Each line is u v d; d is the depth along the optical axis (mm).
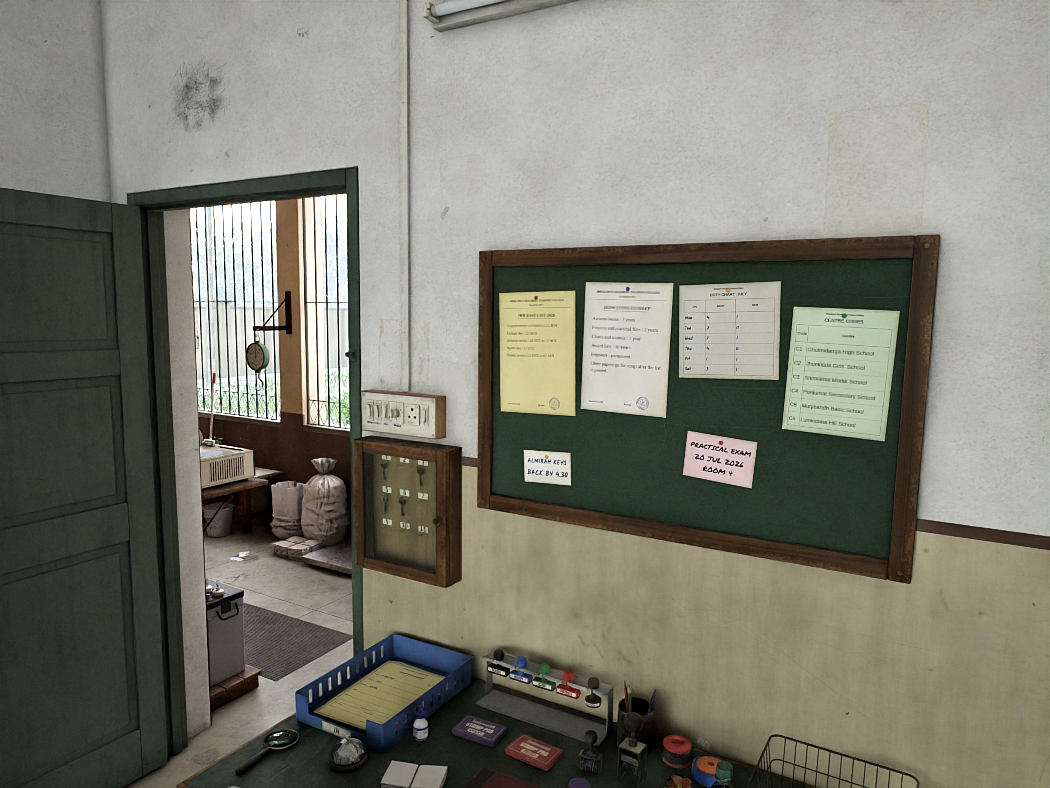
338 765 1551
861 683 1468
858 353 1395
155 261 2600
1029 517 1296
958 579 1362
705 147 1519
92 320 2402
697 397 1565
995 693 1350
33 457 2279
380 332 2019
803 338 1443
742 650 1587
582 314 1684
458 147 1829
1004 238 1274
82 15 2466
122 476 2535
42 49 2367
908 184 1339
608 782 1527
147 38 2404
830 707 1504
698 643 1637
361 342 2060
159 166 2440
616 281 1633
